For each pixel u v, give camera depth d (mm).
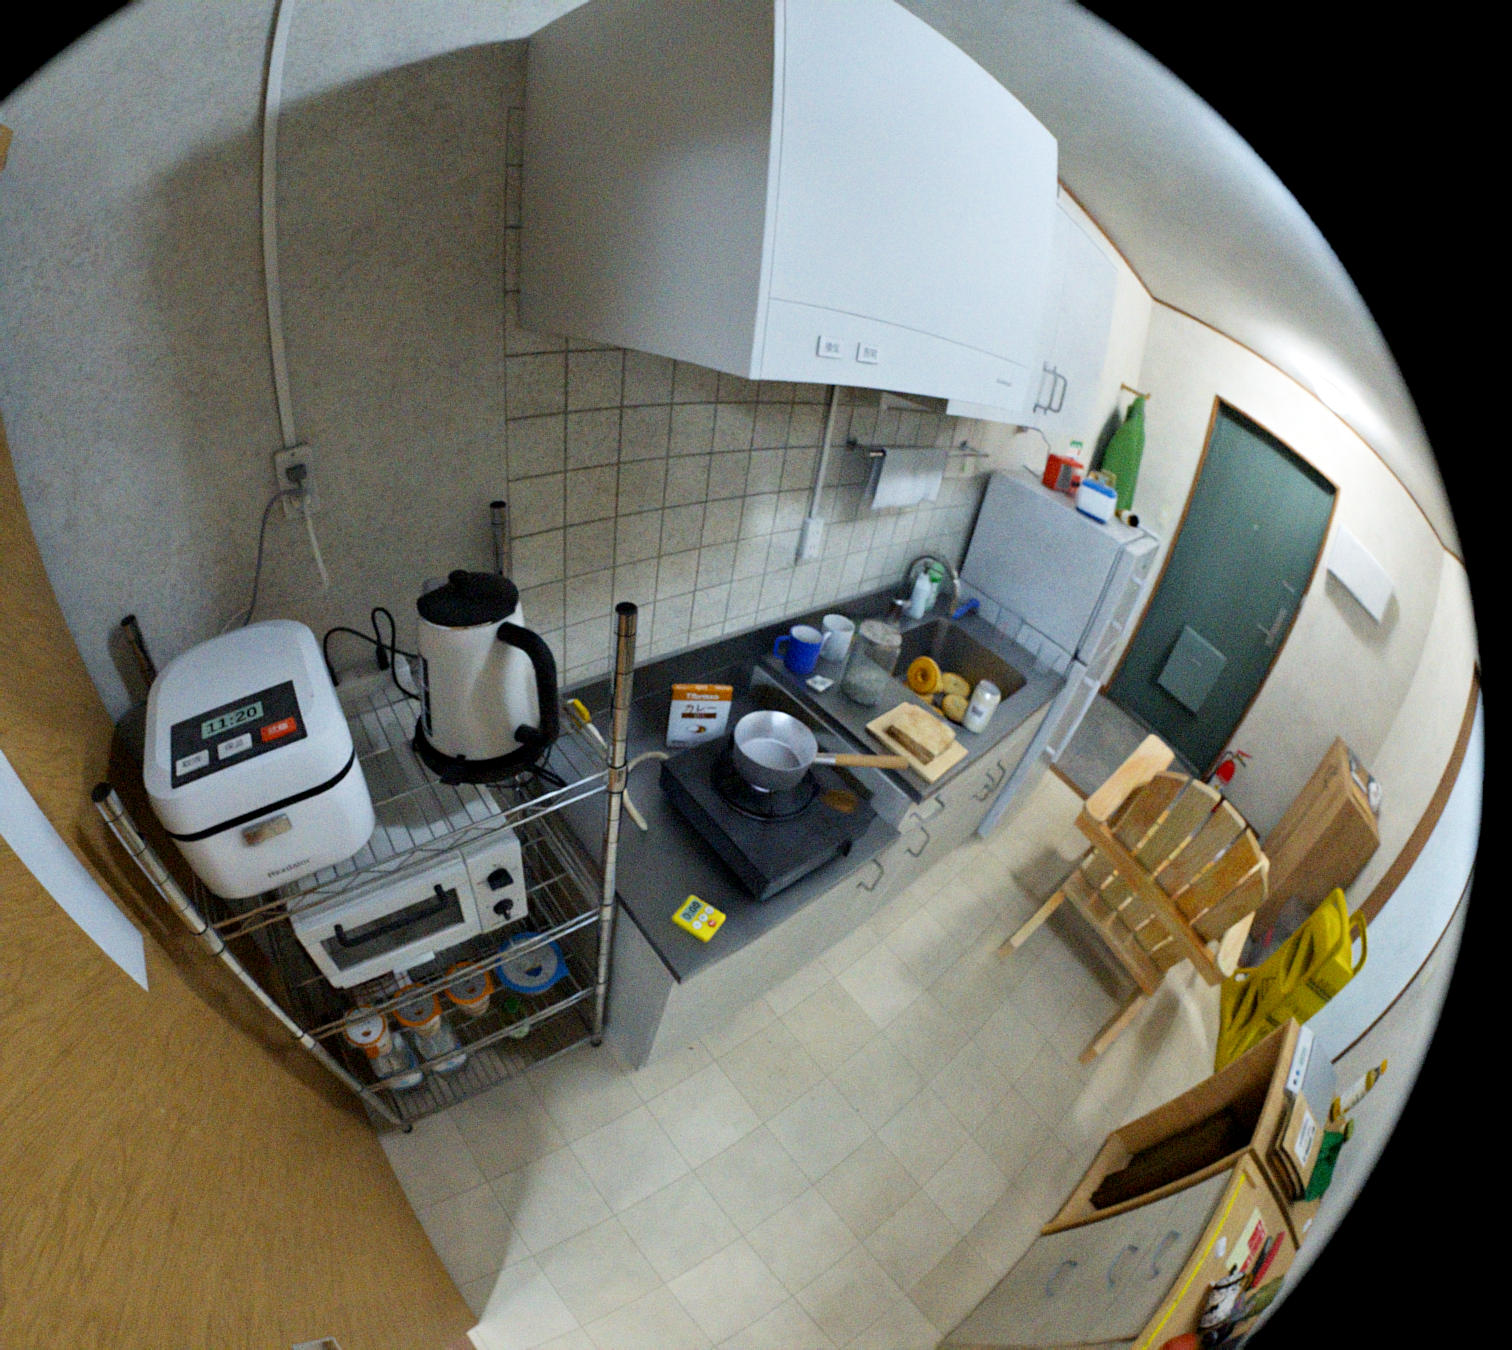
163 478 588
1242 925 1041
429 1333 641
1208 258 652
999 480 1506
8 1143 169
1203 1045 1272
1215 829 934
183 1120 433
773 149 293
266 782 524
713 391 949
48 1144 210
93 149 221
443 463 806
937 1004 1592
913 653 1709
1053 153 349
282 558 759
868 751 1250
